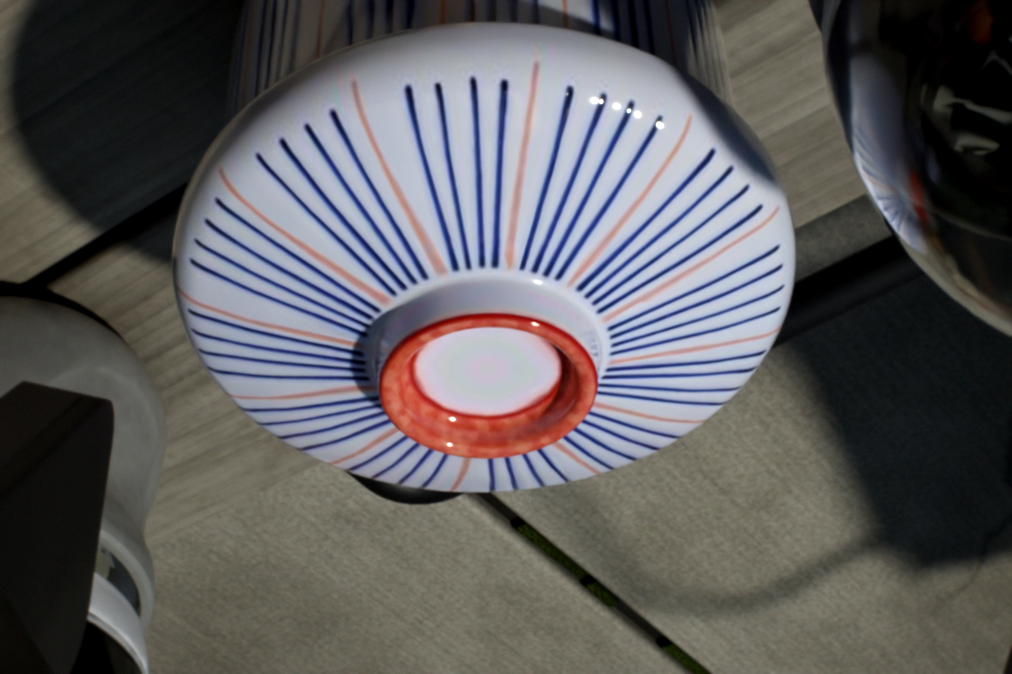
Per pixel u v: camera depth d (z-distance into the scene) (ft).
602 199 0.923
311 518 4.568
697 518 4.621
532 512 4.578
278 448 1.475
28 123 1.224
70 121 1.224
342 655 5.010
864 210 3.882
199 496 1.516
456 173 0.908
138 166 1.256
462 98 0.891
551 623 4.929
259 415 1.050
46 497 0.411
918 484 4.560
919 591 4.897
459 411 0.998
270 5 1.028
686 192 0.932
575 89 0.895
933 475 4.537
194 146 1.245
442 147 0.902
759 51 1.204
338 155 0.908
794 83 1.224
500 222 0.923
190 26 1.172
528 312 0.930
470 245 0.928
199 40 1.181
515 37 0.896
